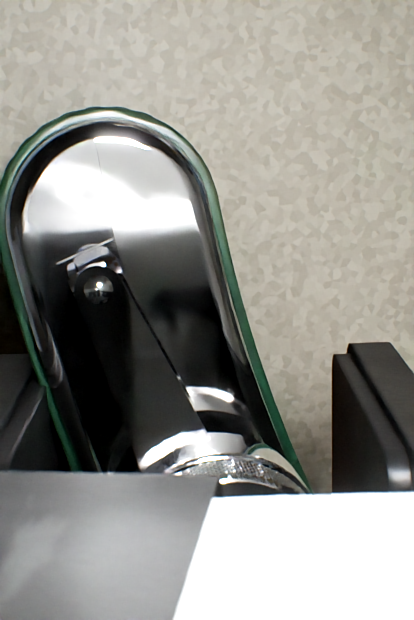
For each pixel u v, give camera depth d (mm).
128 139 105
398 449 90
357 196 211
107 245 106
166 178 107
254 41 202
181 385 111
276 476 100
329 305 215
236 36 201
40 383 112
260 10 201
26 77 197
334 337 217
